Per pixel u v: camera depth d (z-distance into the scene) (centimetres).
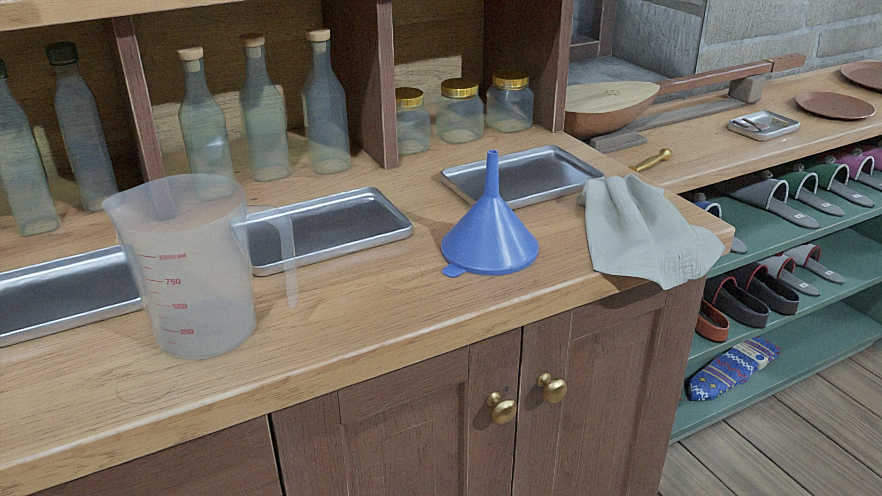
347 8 101.0
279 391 66.0
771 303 167.9
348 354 68.1
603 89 137.9
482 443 88.5
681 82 142.4
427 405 81.4
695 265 83.9
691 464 168.0
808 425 178.1
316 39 93.9
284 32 110.0
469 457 88.6
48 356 68.0
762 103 156.1
